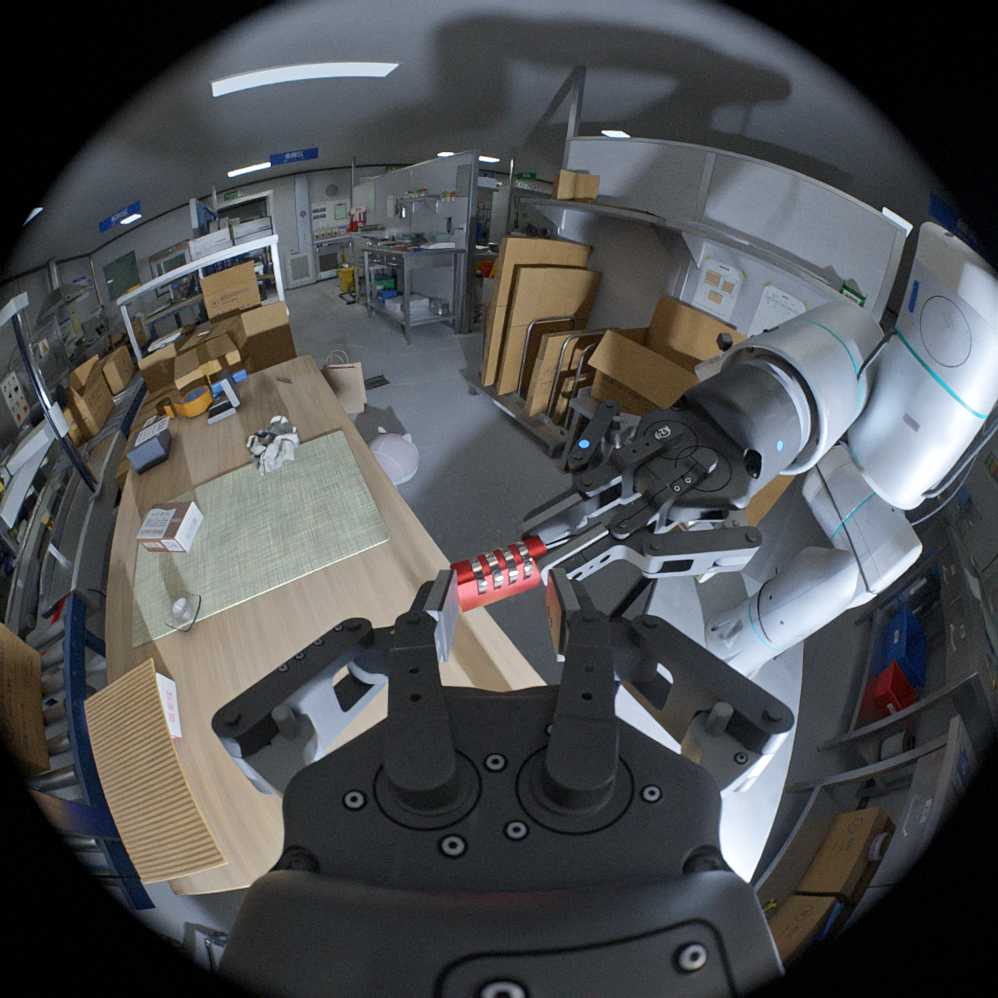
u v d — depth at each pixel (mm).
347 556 491
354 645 86
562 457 1714
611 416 194
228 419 723
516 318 1541
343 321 3279
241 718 51
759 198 736
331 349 2702
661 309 1333
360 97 1141
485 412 2083
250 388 836
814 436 154
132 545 428
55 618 647
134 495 513
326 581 460
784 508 1761
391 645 94
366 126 1875
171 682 290
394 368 2442
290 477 593
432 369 2455
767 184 660
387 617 436
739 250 795
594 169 1235
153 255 2546
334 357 2577
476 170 1859
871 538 242
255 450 602
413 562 500
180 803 142
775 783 334
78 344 1598
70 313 1407
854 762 636
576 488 177
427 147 3123
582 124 1808
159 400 1058
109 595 344
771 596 416
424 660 74
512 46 604
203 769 233
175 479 562
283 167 2703
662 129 1423
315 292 4500
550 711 64
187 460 607
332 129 1739
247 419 724
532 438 1937
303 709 65
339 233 4728
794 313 918
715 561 142
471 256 2466
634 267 1446
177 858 89
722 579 648
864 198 624
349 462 633
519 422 2038
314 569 468
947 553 557
